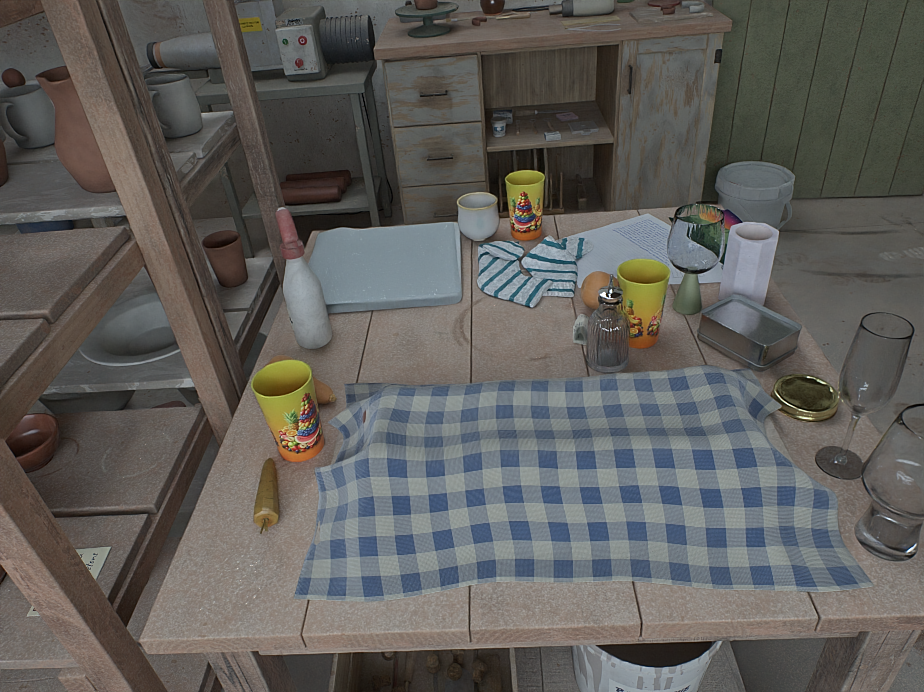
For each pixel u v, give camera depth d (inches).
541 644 32.80
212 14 49.95
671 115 106.48
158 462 42.07
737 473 30.65
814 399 37.54
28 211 41.31
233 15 50.67
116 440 44.04
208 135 50.54
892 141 120.30
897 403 82.54
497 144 111.35
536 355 43.92
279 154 134.40
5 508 25.09
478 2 118.03
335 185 122.01
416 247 55.59
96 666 31.32
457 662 50.36
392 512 31.58
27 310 31.55
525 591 30.12
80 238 37.52
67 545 28.45
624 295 41.74
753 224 45.27
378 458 31.94
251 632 29.54
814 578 29.33
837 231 117.65
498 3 112.32
